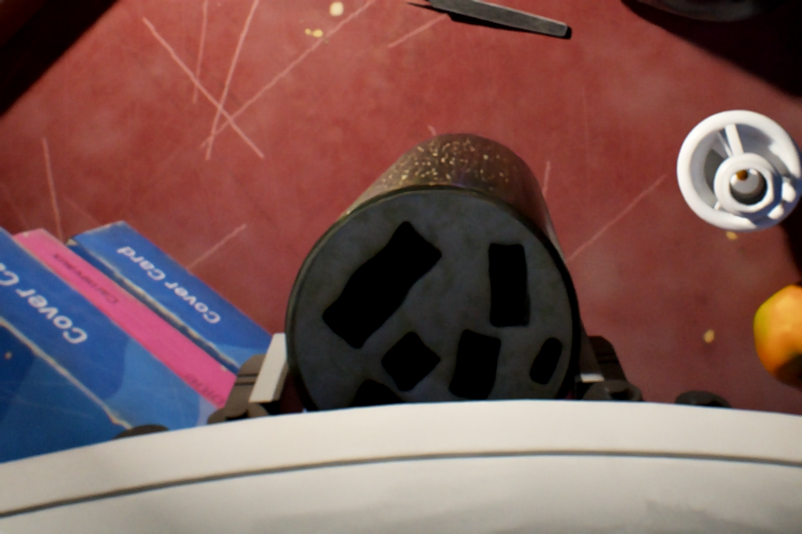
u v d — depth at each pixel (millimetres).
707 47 495
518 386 227
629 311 500
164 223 554
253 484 54
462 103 520
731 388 489
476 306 227
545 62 512
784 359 435
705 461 57
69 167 566
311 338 226
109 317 423
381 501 52
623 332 500
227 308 527
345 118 534
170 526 51
